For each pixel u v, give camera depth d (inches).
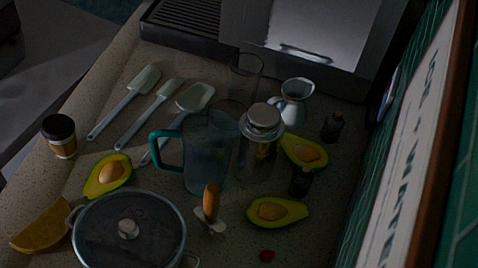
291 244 41.83
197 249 40.99
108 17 103.67
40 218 40.01
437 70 21.31
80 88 48.77
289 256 41.25
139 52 51.77
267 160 41.40
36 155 44.43
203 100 48.33
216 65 51.55
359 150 47.33
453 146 16.39
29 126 49.05
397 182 21.14
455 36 19.96
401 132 25.11
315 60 46.94
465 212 13.26
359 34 42.92
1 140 47.84
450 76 18.35
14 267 38.78
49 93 51.27
